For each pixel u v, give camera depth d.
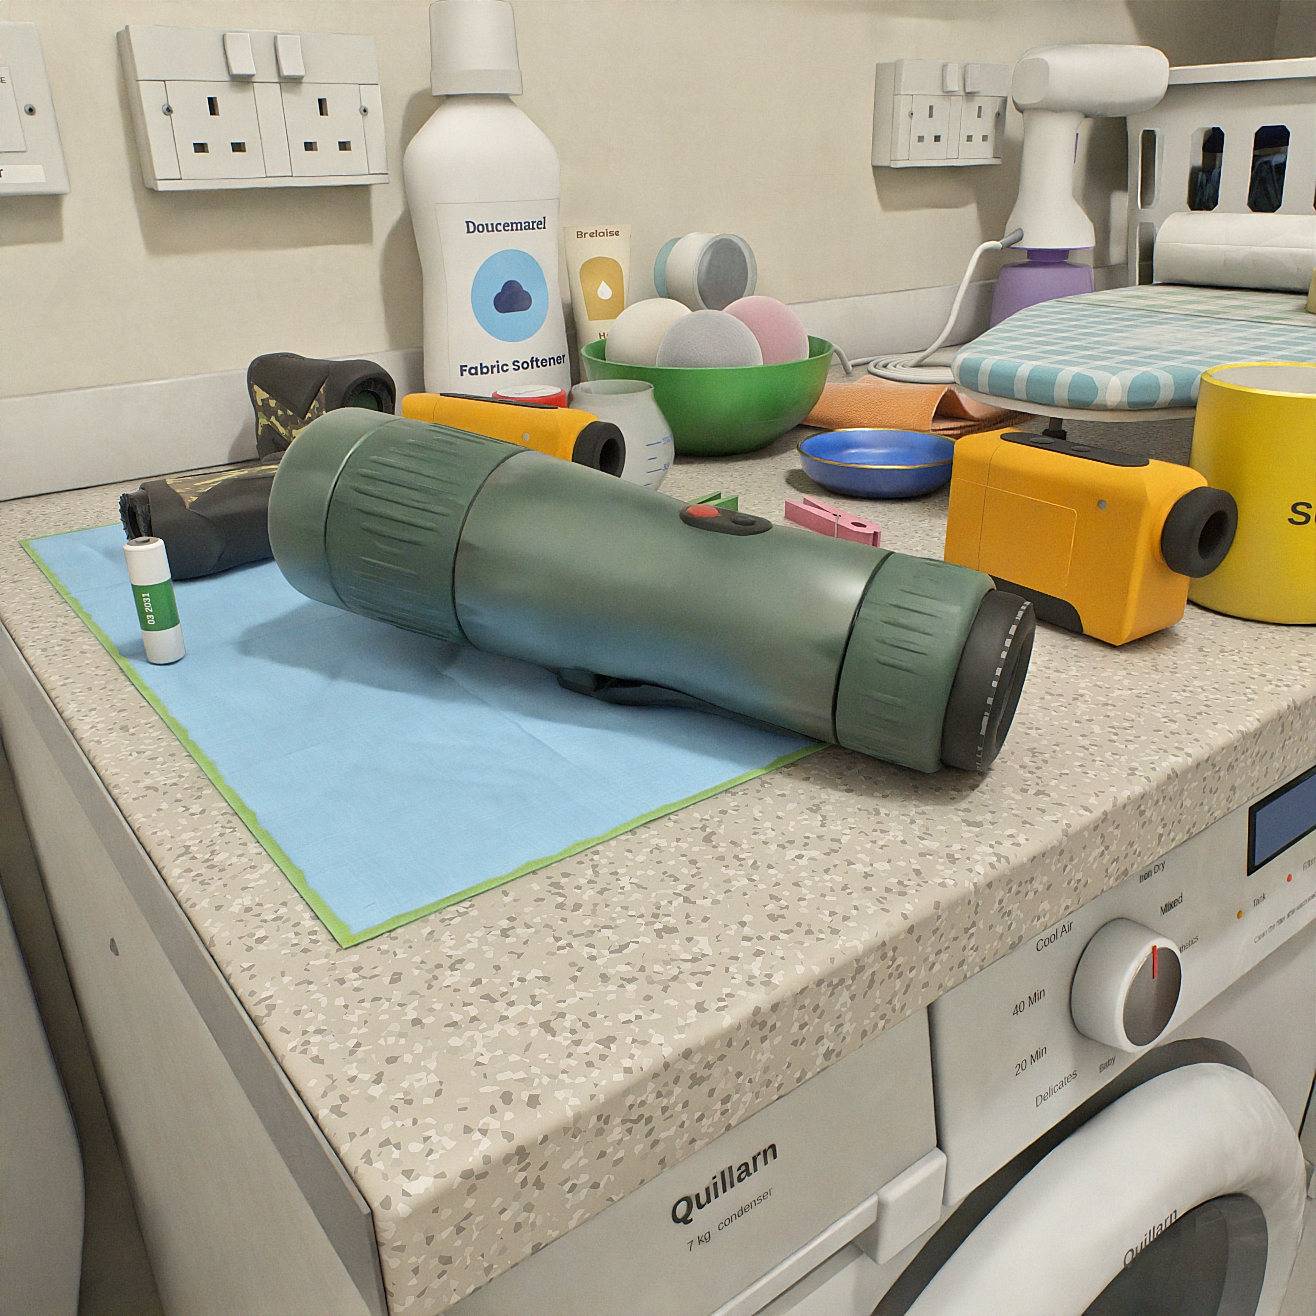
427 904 0.309
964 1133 0.436
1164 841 0.385
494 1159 0.234
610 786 0.364
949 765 0.375
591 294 0.841
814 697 0.352
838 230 1.039
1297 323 0.655
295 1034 0.265
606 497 0.388
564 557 0.379
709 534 0.374
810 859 0.327
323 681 0.442
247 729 0.406
